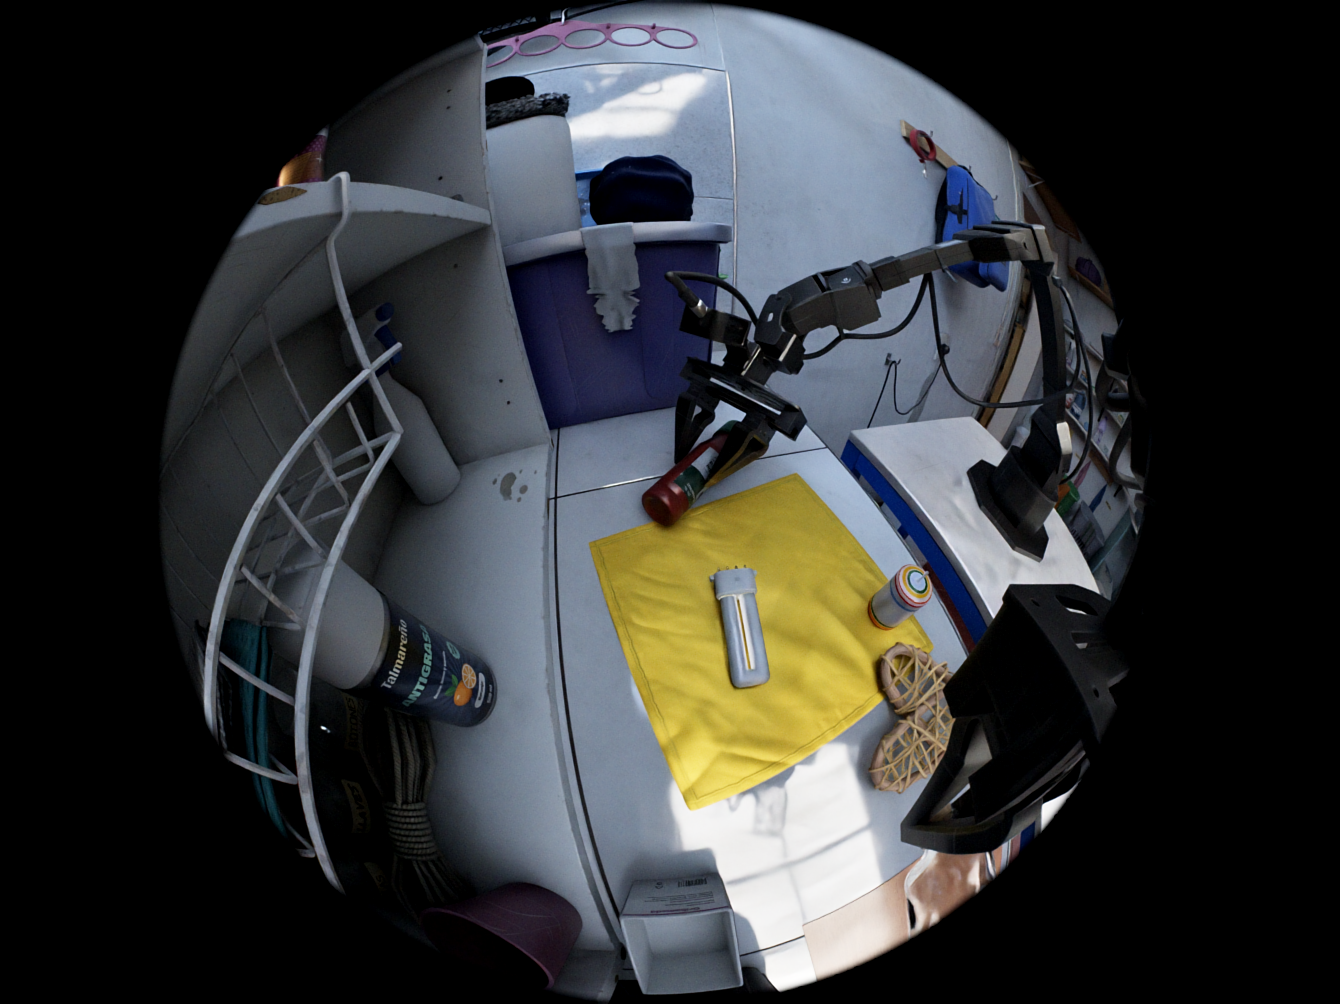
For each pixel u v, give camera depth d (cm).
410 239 11.6
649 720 19.5
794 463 37.9
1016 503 23.2
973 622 21.1
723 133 27.4
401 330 23.4
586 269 29.1
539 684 19.9
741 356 26.5
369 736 11.7
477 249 20.6
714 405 34.0
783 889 7.9
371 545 27.0
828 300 23.2
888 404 88.4
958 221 28.0
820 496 33.8
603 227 24.3
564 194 22.2
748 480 36.2
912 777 11.2
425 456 29.7
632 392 44.4
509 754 15.8
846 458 42.5
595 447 42.2
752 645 21.8
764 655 21.1
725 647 23.2
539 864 9.5
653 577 28.1
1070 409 68.8
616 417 47.2
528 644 22.2
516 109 10.5
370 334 18.1
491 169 16.6
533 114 12.3
